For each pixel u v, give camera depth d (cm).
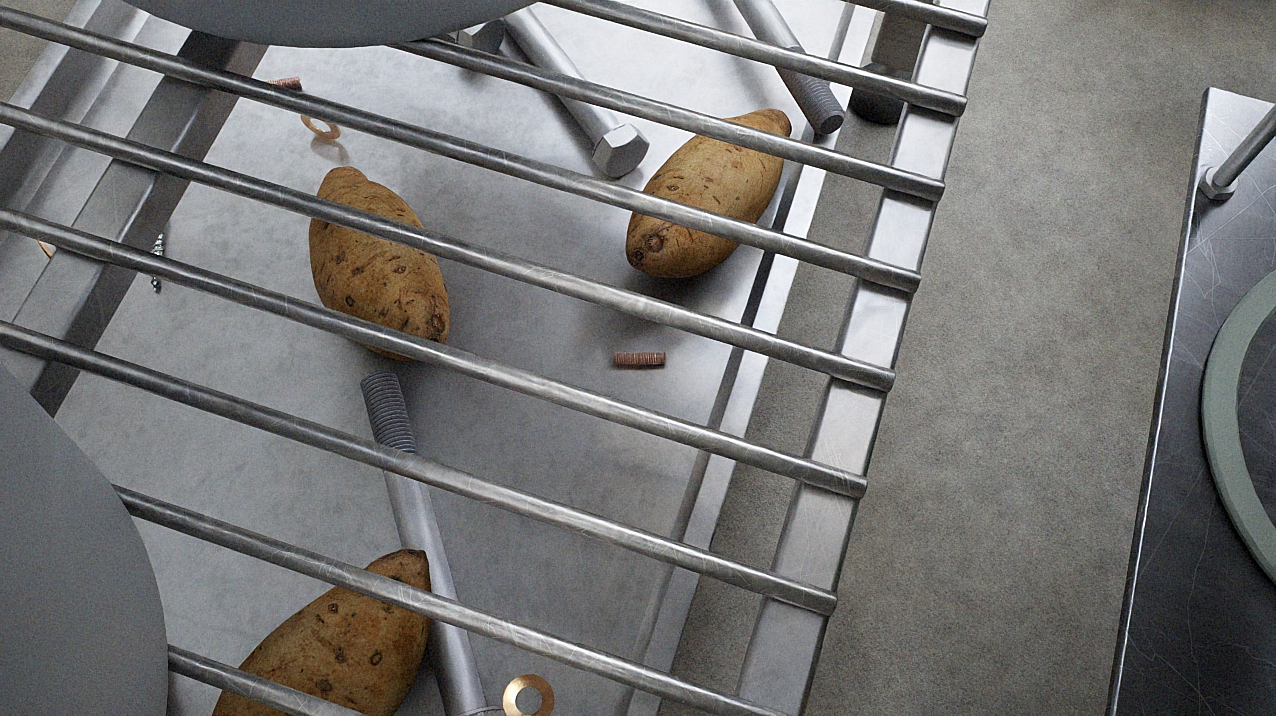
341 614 39.7
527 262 29.5
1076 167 71.2
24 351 28.6
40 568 18.2
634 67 55.4
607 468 47.1
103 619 21.0
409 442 46.1
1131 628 29.7
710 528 43.5
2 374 20.4
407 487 44.9
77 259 29.9
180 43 55.7
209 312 49.8
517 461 47.2
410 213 47.5
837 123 50.0
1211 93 36.7
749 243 30.1
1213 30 75.7
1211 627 29.8
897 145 31.7
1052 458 63.4
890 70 69.8
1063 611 59.9
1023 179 70.7
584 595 45.0
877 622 59.6
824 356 28.4
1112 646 59.2
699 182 46.3
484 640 44.2
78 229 30.3
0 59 73.4
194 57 32.6
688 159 47.2
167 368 48.7
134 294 50.1
